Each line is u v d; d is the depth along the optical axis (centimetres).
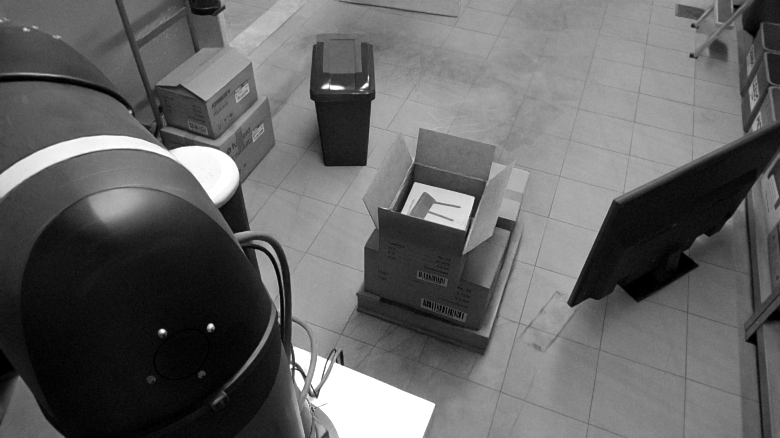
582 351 204.7
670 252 217.4
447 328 200.9
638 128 298.1
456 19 374.1
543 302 219.0
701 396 194.1
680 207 200.1
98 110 25.4
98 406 21.3
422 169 189.5
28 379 21.8
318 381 98.8
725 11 343.8
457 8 370.1
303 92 310.7
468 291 182.0
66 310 19.4
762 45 300.6
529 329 210.3
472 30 364.7
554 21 377.1
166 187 22.6
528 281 225.8
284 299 49.2
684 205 200.9
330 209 249.8
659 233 198.0
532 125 296.9
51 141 22.4
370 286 201.8
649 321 214.6
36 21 201.6
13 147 22.2
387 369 197.0
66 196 20.5
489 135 289.8
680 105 314.1
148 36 219.3
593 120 301.7
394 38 354.4
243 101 245.2
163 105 233.0
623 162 278.6
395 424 94.0
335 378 99.3
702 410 190.6
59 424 22.2
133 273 19.9
